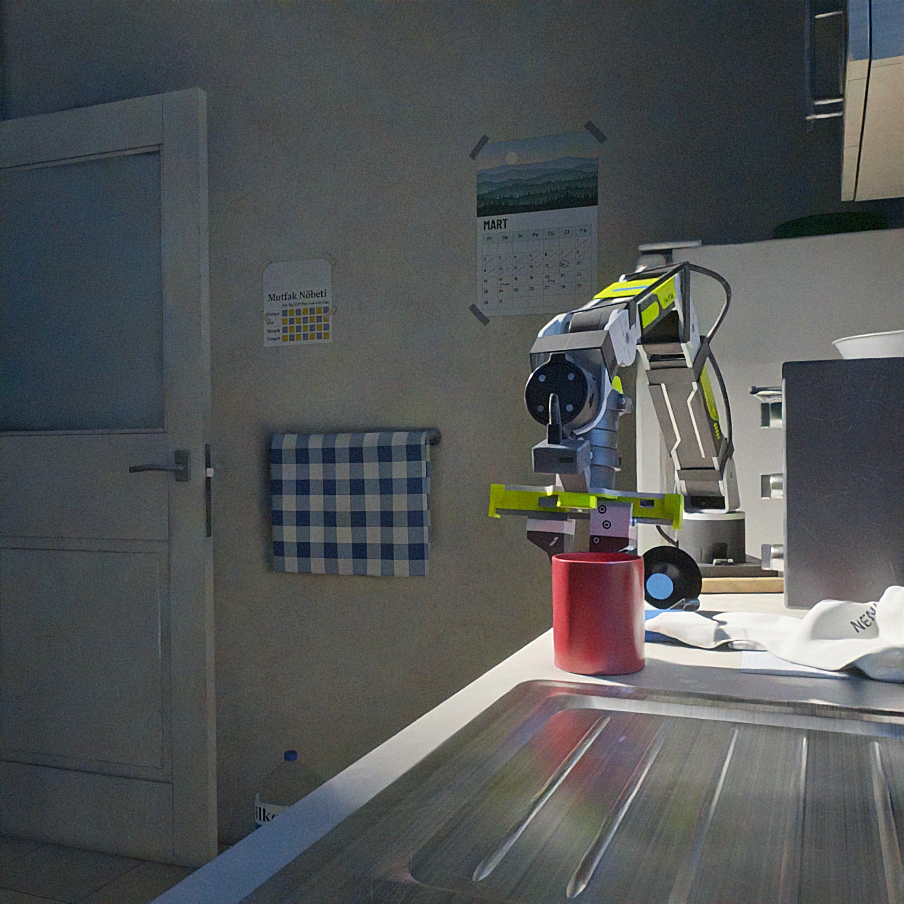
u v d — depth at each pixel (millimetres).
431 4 2328
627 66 2144
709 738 640
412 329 2360
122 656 2505
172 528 2441
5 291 2653
